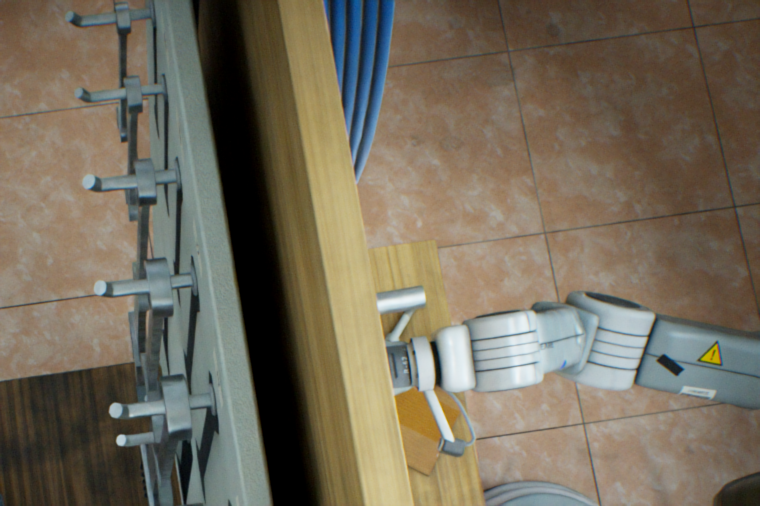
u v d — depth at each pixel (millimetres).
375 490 374
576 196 2377
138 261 644
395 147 2384
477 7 2435
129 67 2397
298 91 394
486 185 2376
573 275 2352
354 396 378
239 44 509
